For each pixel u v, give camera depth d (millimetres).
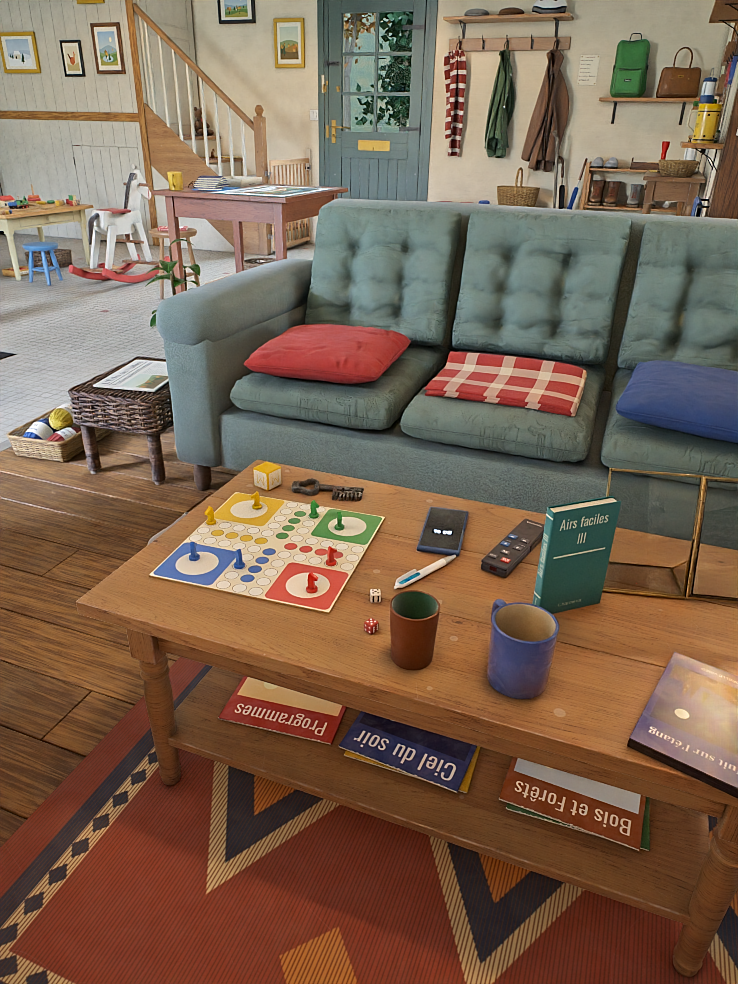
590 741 823
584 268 2068
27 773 1283
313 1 6181
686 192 4389
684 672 911
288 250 6709
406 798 1103
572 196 5960
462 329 2219
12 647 1588
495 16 5539
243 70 6649
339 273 2325
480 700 879
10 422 2766
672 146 5684
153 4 6089
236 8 6421
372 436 1958
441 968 994
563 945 1026
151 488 2292
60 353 3598
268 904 1071
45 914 1051
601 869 1003
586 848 1032
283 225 3817
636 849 1024
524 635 924
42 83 6515
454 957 1008
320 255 2332
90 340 3823
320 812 1216
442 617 1026
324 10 6180
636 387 1711
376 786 1122
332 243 2321
